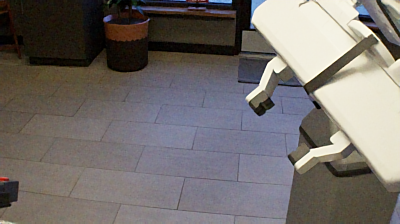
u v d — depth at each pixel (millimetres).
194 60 4402
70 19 3942
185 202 2481
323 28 372
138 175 2694
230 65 4309
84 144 2984
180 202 2480
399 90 326
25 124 3199
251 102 388
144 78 3984
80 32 3987
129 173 2709
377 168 313
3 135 3049
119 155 2880
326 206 1753
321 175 1784
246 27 4492
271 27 392
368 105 331
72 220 2308
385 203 1797
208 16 4405
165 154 2908
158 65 4263
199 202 2484
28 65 4222
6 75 4001
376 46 331
